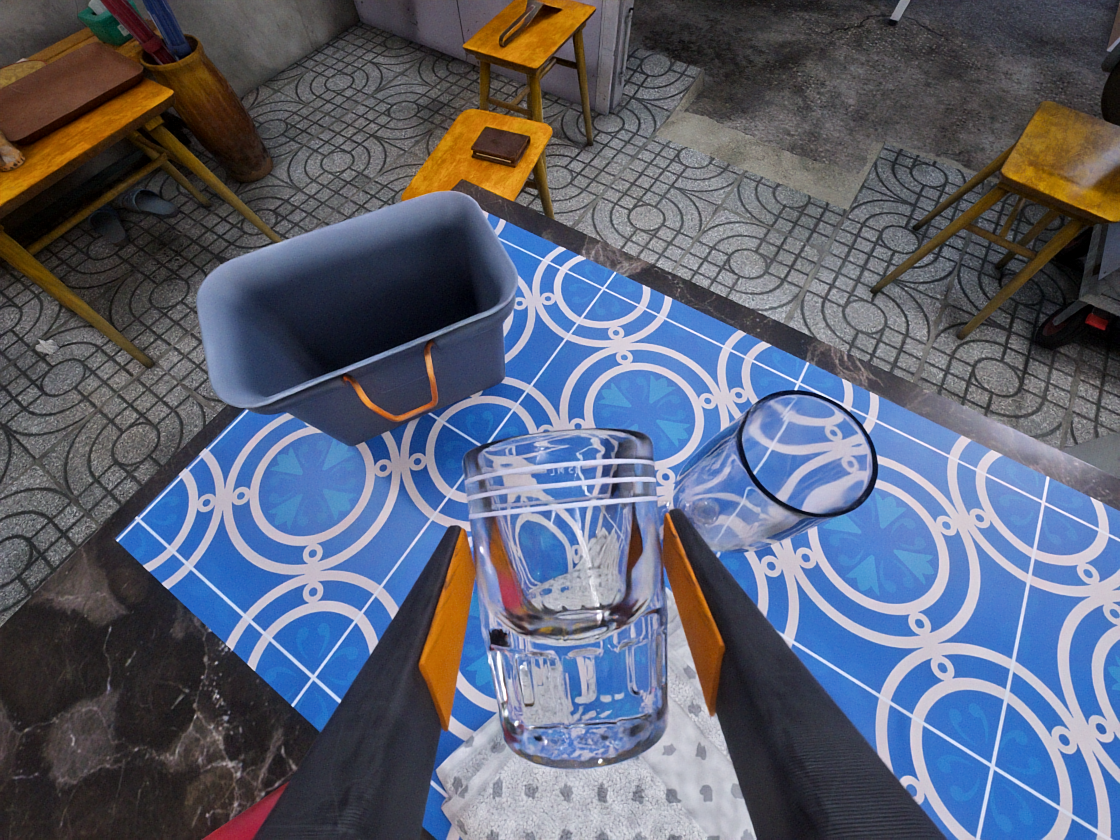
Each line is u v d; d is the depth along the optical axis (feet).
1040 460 1.249
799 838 0.171
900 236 4.835
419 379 1.130
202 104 4.525
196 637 1.102
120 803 0.963
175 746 1.006
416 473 1.262
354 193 5.292
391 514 1.214
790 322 4.383
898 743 0.975
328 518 1.213
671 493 1.223
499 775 0.884
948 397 4.005
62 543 3.611
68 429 4.049
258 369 0.993
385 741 0.211
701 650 0.281
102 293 4.726
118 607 1.134
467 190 1.760
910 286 4.543
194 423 4.048
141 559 1.176
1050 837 0.900
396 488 1.245
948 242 4.786
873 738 0.980
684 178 5.284
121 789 0.974
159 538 1.198
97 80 3.541
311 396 0.908
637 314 1.479
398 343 1.396
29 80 3.508
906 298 4.480
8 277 4.856
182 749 1.004
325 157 5.584
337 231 1.047
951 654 1.045
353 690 0.235
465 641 1.080
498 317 0.974
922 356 4.191
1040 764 0.952
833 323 4.369
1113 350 4.179
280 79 6.341
